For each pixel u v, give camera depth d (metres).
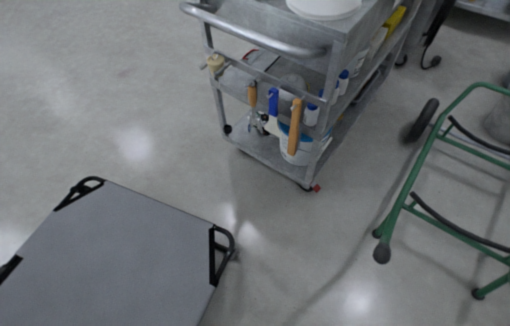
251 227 1.356
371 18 0.822
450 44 2.112
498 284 1.074
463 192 1.435
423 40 2.146
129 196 1.189
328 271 1.238
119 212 1.151
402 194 1.198
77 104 1.842
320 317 1.141
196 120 1.743
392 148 1.596
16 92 1.918
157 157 1.595
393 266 1.244
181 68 2.022
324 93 0.852
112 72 2.013
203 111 1.784
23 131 1.723
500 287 1.188
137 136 1.683
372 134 1.654
